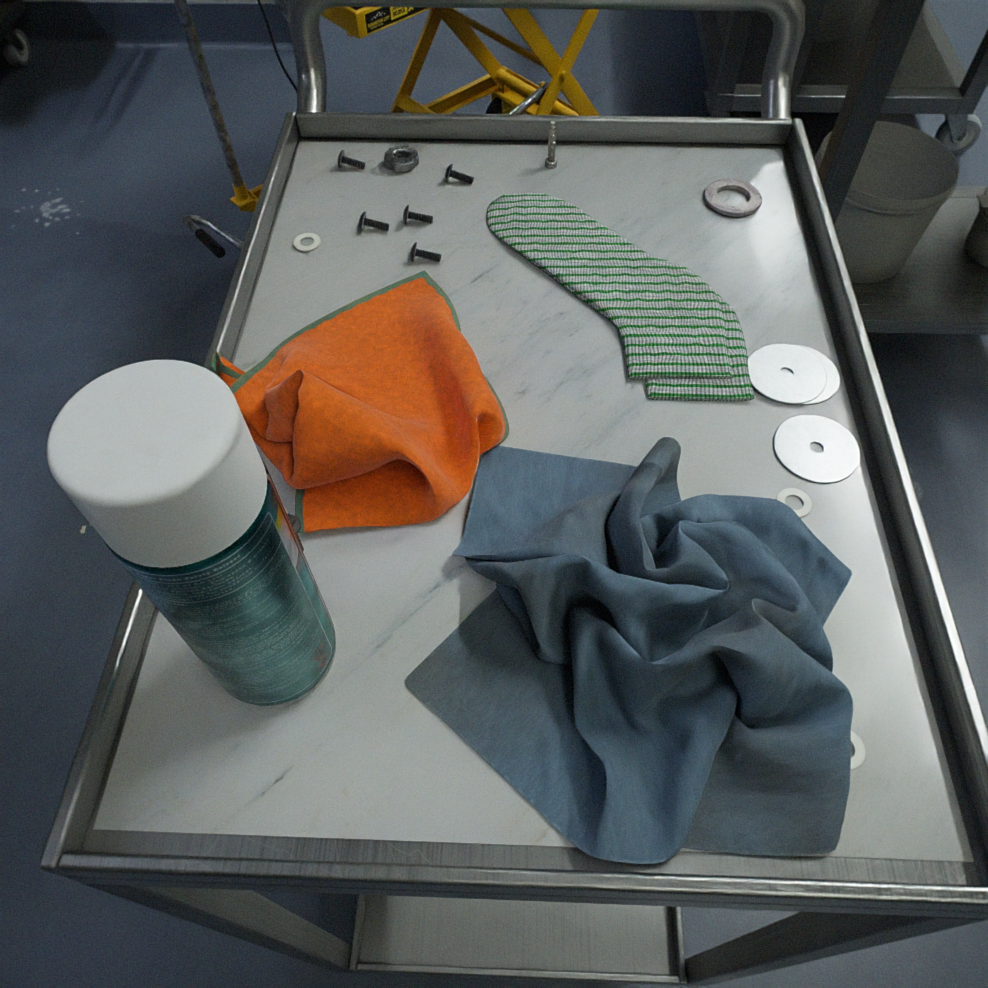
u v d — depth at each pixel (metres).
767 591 0.403
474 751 0.384
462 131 0.660
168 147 2.028
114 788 0.376
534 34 1.442
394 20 1.174
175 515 0.253
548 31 2.341
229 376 0.500
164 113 2.114
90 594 1.324
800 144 0.629
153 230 1.846
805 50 1.355
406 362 0.524
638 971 0.891
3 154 2.016
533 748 0.384
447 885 0.336
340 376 0.506
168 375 0.271
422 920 0.920
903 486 0.446
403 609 0.427
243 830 0.365
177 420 0.260
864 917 0.440
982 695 1.219
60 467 0.250
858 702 0.397
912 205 1.287
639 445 0.487
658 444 0.451
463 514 0.460
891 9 0.970
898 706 0.396
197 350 1.632
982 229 1.430
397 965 0.879
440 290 0.562
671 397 0.505
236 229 1.846
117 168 1.980
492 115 0.652
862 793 0.373
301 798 0.373
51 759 1.173
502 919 0.921
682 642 0.412
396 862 0.358
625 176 0.637
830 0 1.880
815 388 0.507
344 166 0.647
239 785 0.376
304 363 0.499
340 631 0.420
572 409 0.503
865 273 1.416
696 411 0.502
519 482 0.471
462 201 0.621
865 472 0.475
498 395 0.510
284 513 0.318
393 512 0.453
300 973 1.021
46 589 1.329
